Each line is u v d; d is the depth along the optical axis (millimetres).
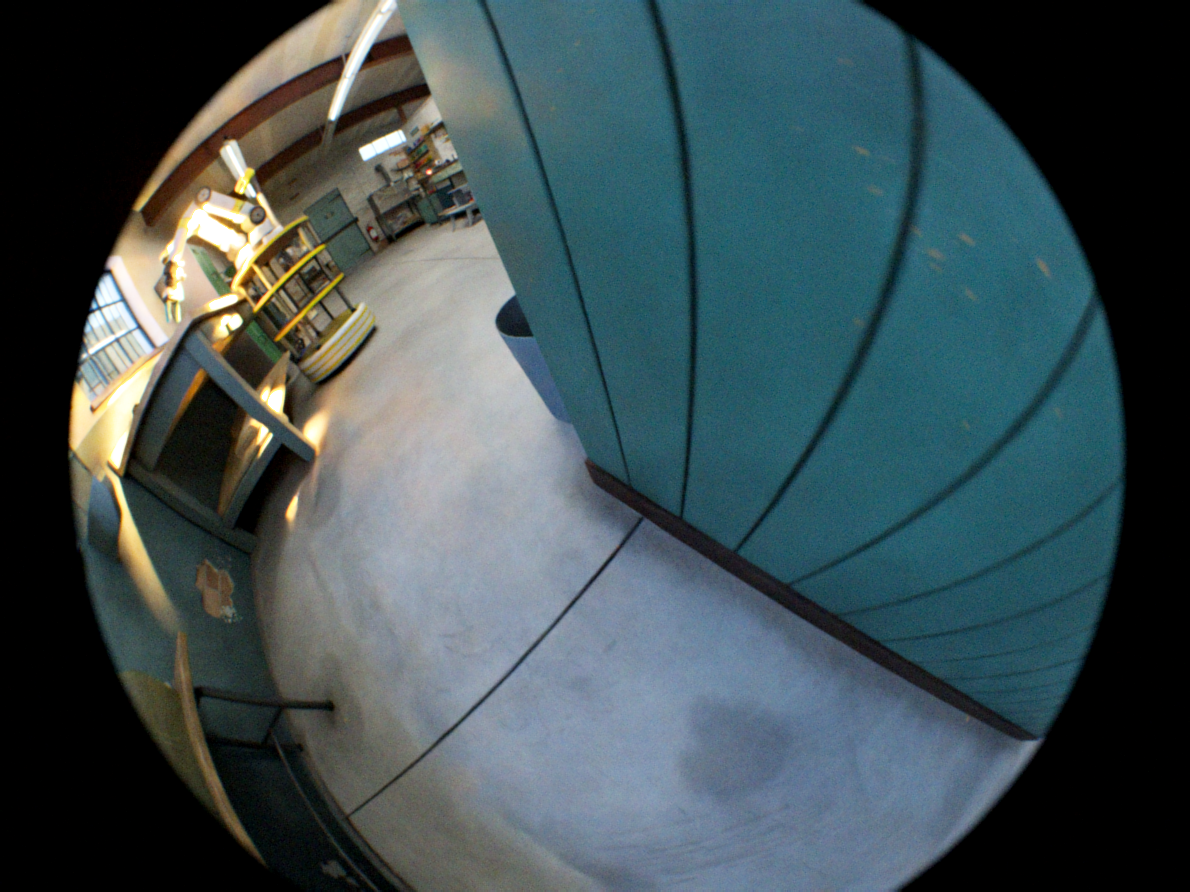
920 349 78
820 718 295
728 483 285
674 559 513
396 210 4453
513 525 612
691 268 143
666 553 522
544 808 292
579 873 184
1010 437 50
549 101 85
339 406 1098
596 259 177
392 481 756
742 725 333
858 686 300
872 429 127
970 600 105
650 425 306
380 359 1207
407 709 421
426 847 199
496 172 149
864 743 229
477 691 439
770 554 333
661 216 124
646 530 552
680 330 183
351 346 1277
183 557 333
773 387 164
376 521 694
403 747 368
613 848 225
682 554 515
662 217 124
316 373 1216
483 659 473
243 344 1223
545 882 165
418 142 2481
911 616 185
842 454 156
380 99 1564
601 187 127
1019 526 52
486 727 397
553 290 233
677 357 205
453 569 583
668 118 74
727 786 272
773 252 103
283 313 2957
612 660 442
